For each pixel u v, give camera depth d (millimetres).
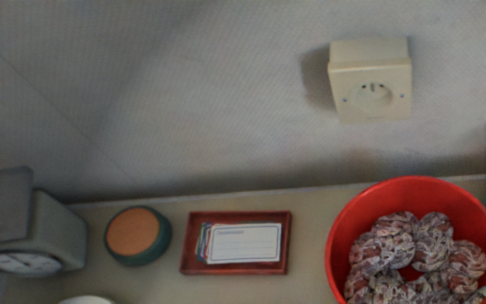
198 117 570
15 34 447
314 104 563
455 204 594
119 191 708
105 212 680
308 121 590
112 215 678
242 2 432
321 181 720
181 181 694
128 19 440
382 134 624
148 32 455
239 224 653
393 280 596
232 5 434
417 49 496
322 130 608
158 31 455
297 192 683
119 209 681
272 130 602
